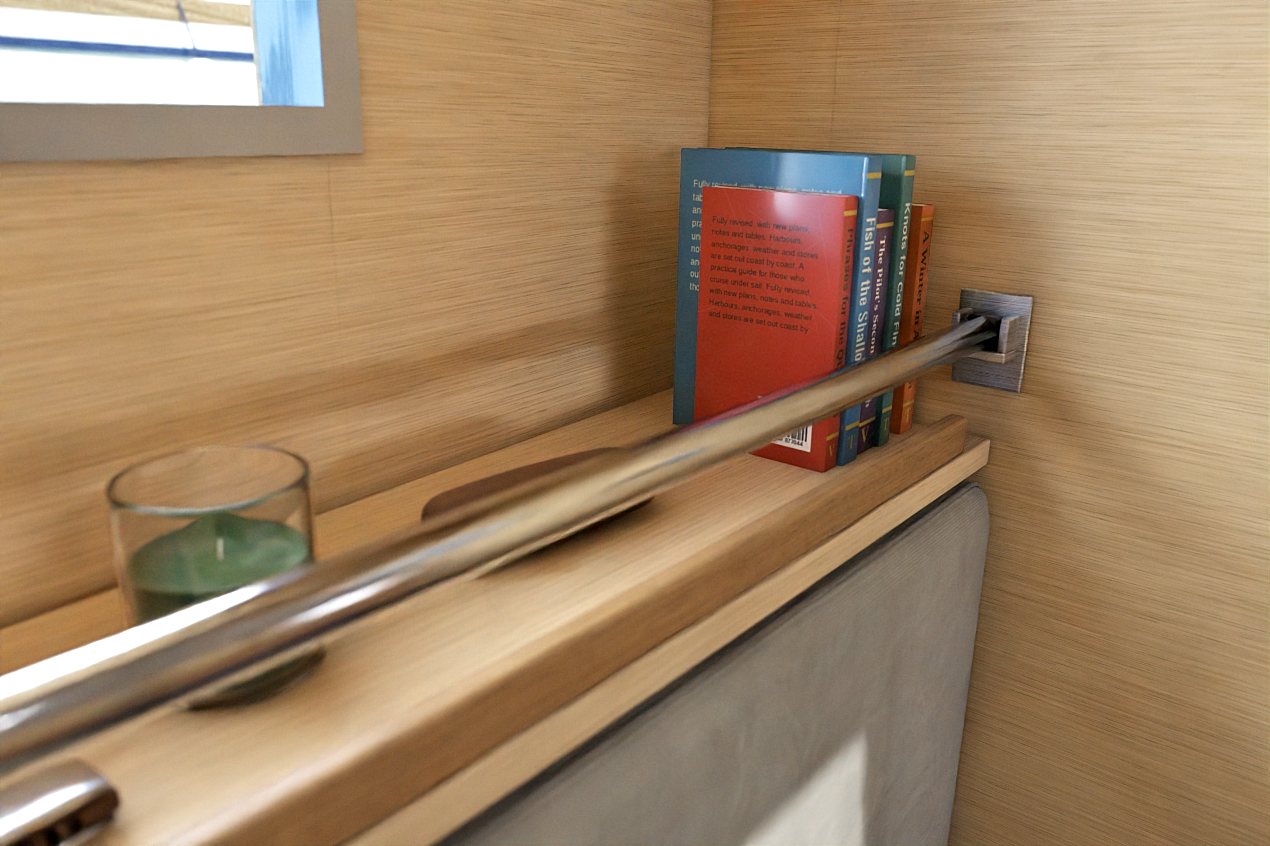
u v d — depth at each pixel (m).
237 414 0.551
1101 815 0.790
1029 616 0.793
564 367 0.780
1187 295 0.671
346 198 0.583
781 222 0.670
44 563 0.478
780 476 0.685
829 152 0.722
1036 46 0.697
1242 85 0.625
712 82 0.870
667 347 0.895
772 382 0.702
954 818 0.877
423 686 0.425
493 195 0.681
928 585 0.678
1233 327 0.658
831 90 0.802
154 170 0.487
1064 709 0.791
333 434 0.607
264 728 0.393
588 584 0.521
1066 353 0.730
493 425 0.725
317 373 0.589
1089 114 0.685
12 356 0.450
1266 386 0.653
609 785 0.425
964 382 0.780
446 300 0.664
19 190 0.439
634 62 0.780
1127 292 0.695
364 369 0.618
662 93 0.818
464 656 0.449
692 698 0.477
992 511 0.793
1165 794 0.754
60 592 0.487
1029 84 0.705
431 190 0.635
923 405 0.811
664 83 0.818
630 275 0.829
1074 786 0.799
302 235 0.563
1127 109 0.669
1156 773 0.755
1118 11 0.660
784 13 0.813
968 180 0.748
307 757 0.376
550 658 0.398
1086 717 0.781
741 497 0.645
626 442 0.749
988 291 0.753
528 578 0.526
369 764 0.332
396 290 0.627
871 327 0.705
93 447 0.488
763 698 0.515
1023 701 0.812
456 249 0.662
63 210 0.456
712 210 0.702
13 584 0.468
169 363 0.512
